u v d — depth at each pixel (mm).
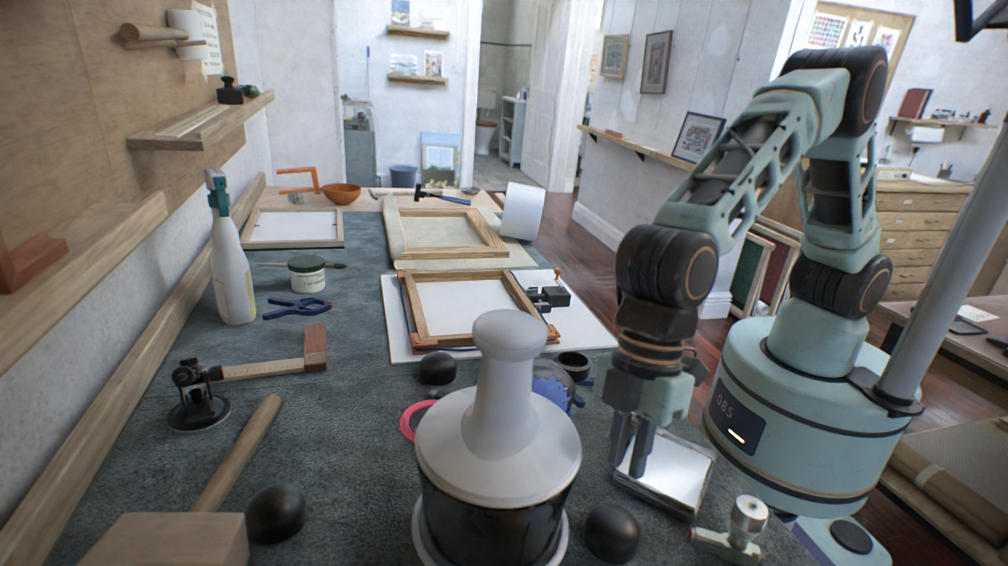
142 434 631
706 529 551
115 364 718
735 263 2935
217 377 682
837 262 824
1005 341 1290
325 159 2161
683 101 3125
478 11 4673
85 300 647
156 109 860
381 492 582
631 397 468
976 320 1450
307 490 575
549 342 905
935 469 1484
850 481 905
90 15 654
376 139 3378
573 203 5280
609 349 924
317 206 1562
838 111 574
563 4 5050
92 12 660
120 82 731
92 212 610
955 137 3862
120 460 591
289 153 2112
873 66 574
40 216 534
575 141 5494
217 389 723
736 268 3056
